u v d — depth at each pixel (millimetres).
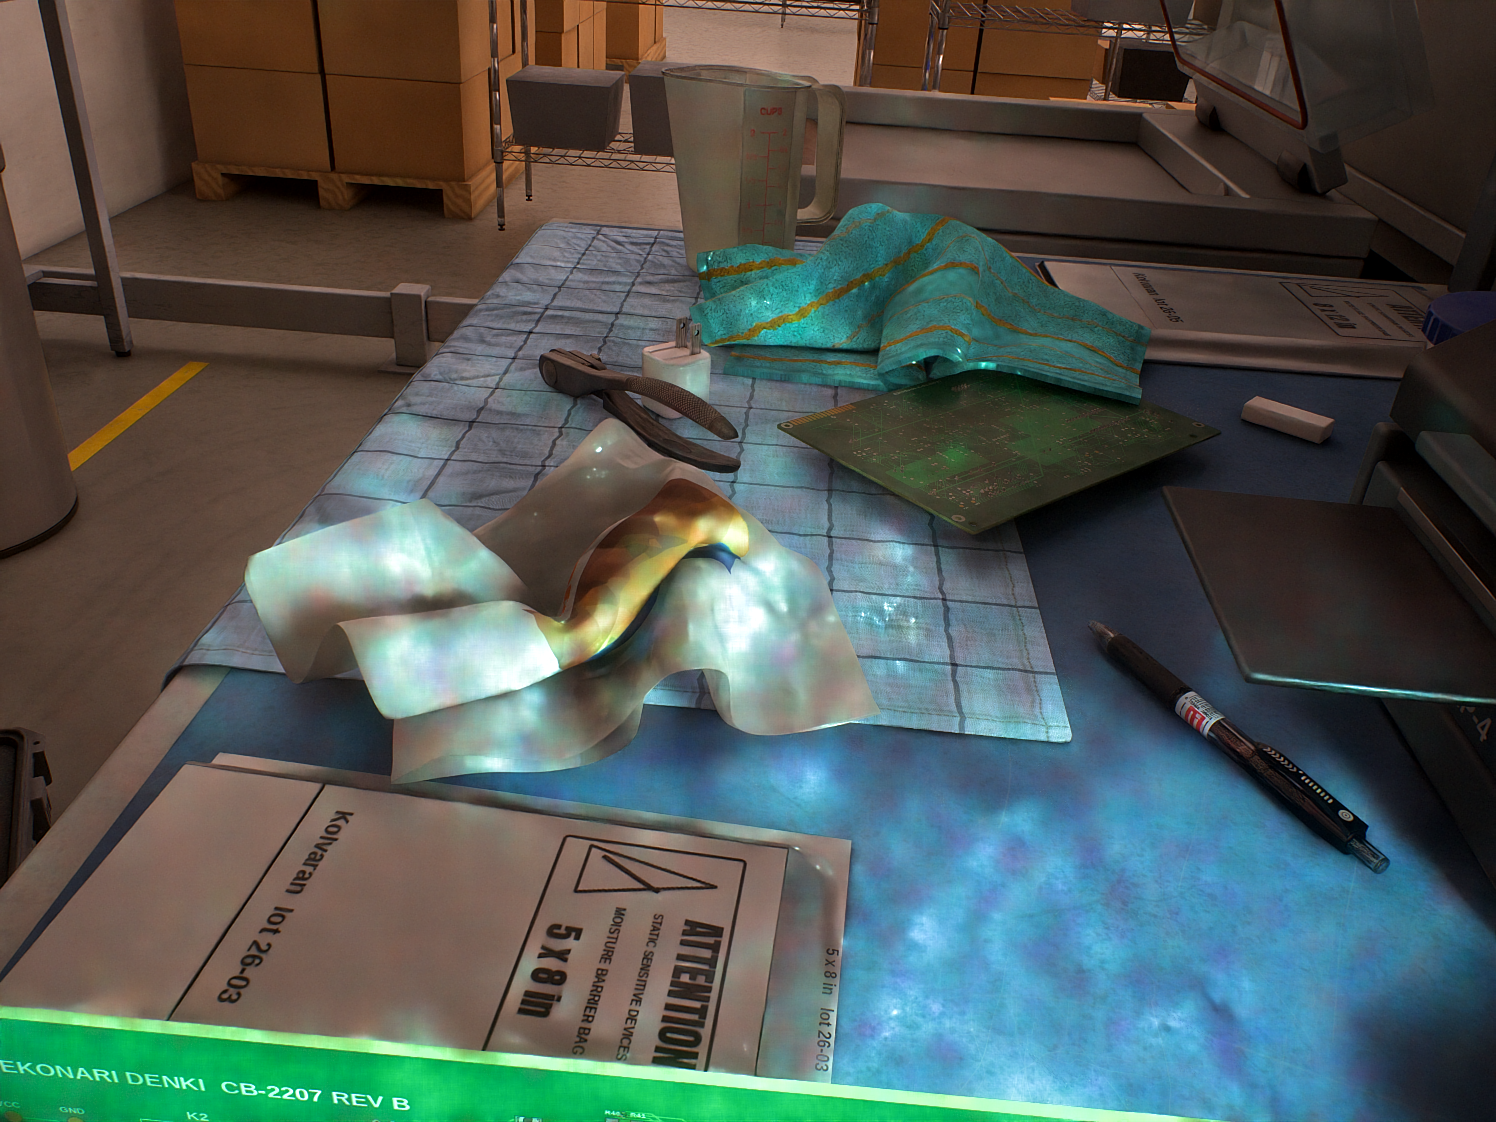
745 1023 296
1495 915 360
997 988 326
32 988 293
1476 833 373
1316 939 348
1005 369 676
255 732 401
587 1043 289
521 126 3997
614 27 6982
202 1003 292
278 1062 141
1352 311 843
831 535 539
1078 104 1473
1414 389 450
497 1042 288
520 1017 294
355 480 557
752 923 324
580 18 5771
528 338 736
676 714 422
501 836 348
